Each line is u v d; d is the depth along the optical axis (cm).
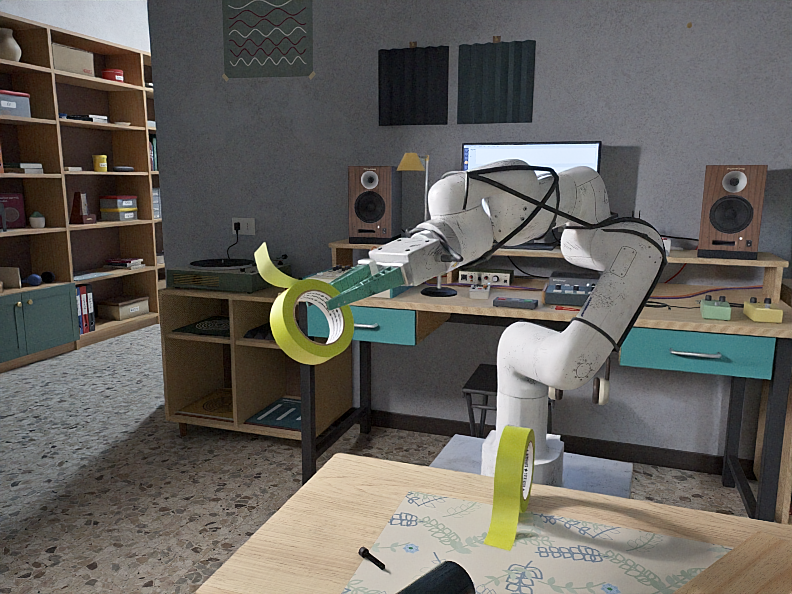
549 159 231.5
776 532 73.4
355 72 271.3
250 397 276.8
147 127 470.5
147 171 475.1
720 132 231.6
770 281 211.6
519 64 248.2
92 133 462.9
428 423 286.8
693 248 240.8
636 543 70.5
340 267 239.1
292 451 268.4
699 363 180.5
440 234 86.6
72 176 448.4
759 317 178.2
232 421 273.2
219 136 297.5
